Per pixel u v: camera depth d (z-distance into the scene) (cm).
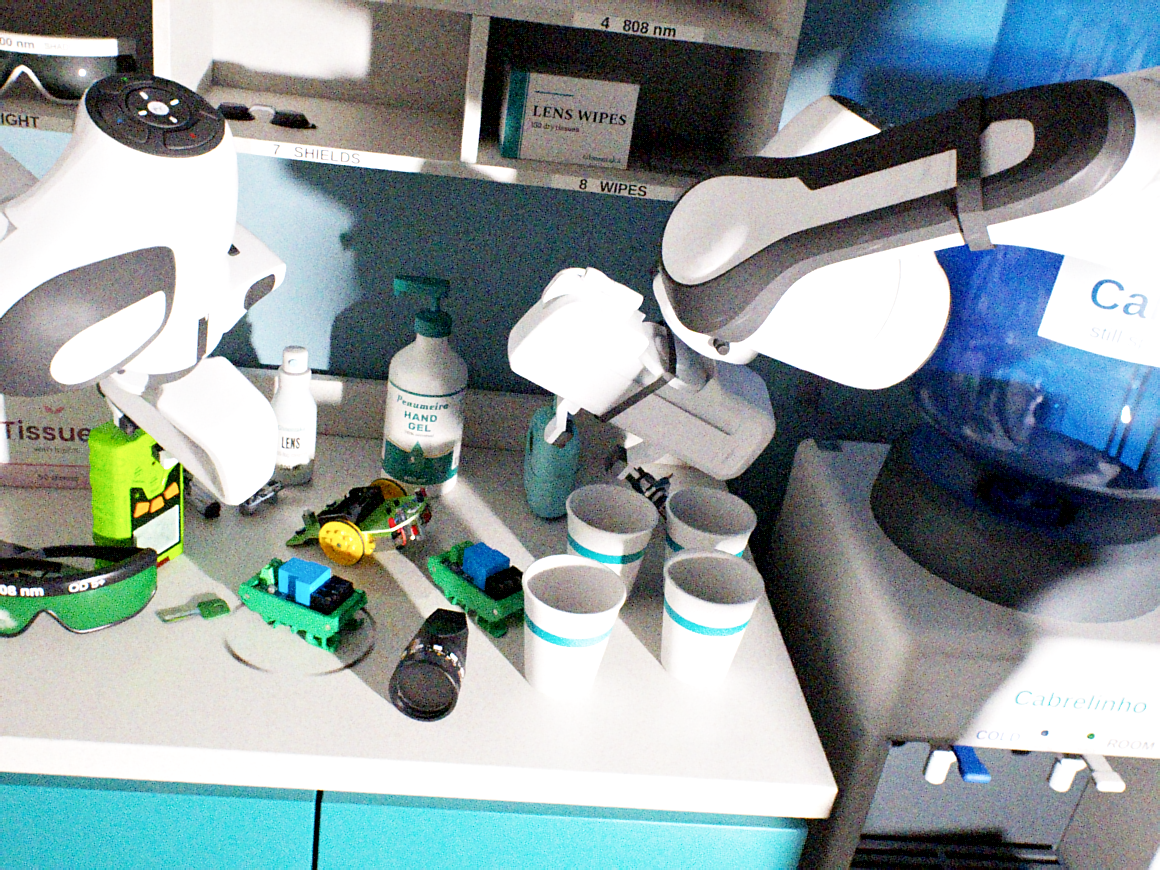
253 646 88.1
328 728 81.5
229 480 75.1
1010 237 53.0
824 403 123.0
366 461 114.6
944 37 106.6
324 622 87.6
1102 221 50.3
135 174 57.9
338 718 82.5
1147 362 82.3
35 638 85.8
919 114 109.7
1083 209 50.2
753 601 87.0
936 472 101.0
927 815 113.6
